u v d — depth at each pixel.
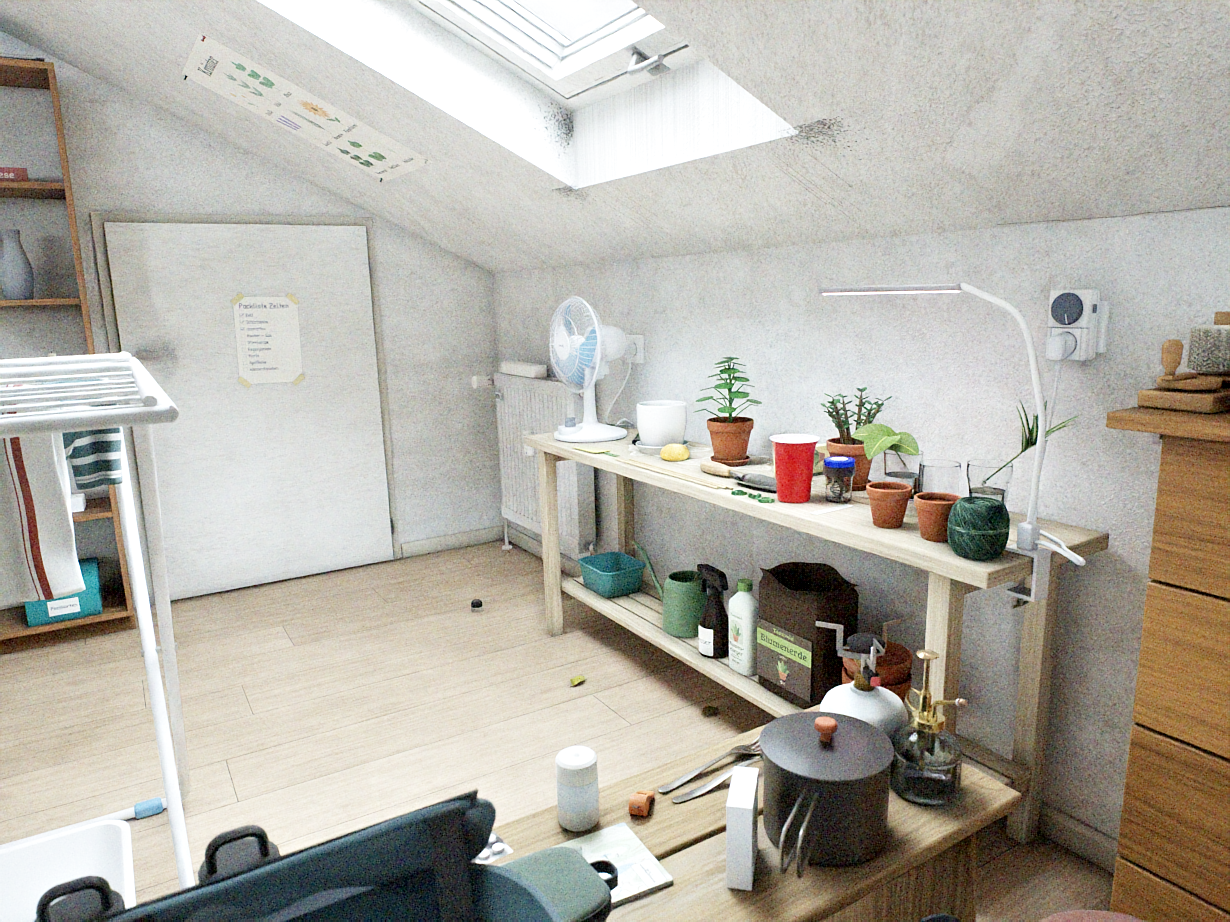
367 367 3.102
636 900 0.795
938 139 1.263
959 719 1.679
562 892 0.669
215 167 2.762
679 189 1.816
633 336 2.503
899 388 1.702
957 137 1.239
